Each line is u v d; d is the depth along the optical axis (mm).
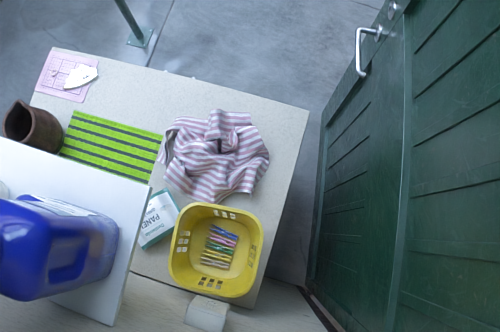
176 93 1075
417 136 702
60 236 374
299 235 1903
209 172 1009
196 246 1022
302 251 1893
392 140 814
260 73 2001
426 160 660
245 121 1035
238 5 2050
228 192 1026
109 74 1081
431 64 661
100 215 539
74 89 1072
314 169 1943
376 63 989
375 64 998
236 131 1012
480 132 476
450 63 570
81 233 427
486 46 462
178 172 978
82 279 452
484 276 423
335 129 1624
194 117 1067
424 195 647
